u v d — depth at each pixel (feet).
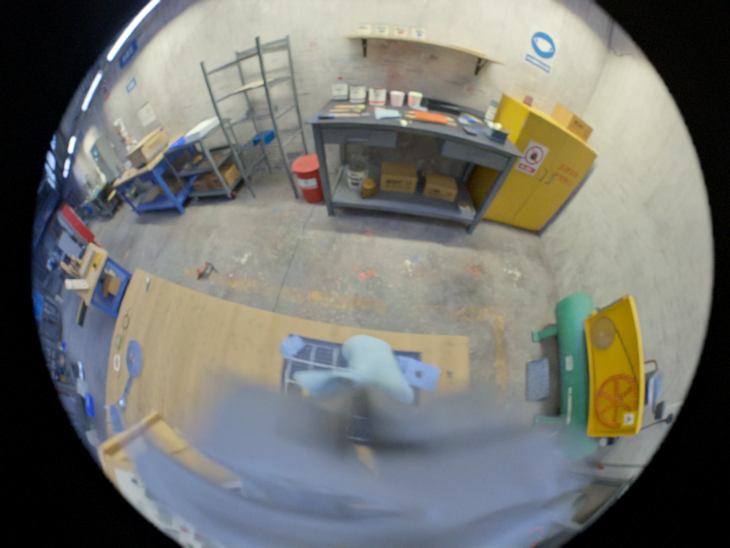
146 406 0.703
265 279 4.342
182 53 1.707
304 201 5.713
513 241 5.251
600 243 2.824
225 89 3.457
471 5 1.390
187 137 3.467
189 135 3.432
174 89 2.716
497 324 3.937
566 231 4.162
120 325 1.035
